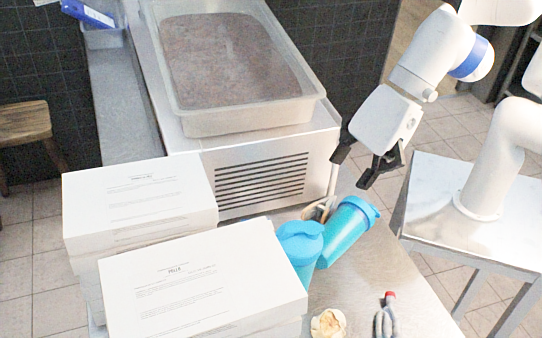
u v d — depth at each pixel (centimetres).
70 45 203.6
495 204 116.9
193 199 82.5
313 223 87.4
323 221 110.0
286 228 85.9
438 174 131.4
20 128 194.9
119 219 77.8
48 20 194.0
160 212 79.6
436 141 293.0
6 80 203.8
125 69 159.1
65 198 80.9
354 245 110.4
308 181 112.8
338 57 257.5
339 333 92.3
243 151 99.0
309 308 97.3
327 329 92.0
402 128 77.2
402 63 76.8
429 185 127.8
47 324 186.6
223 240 76.9
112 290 68.6
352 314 97.0
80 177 85.3
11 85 206.0
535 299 114.9
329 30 244.1
